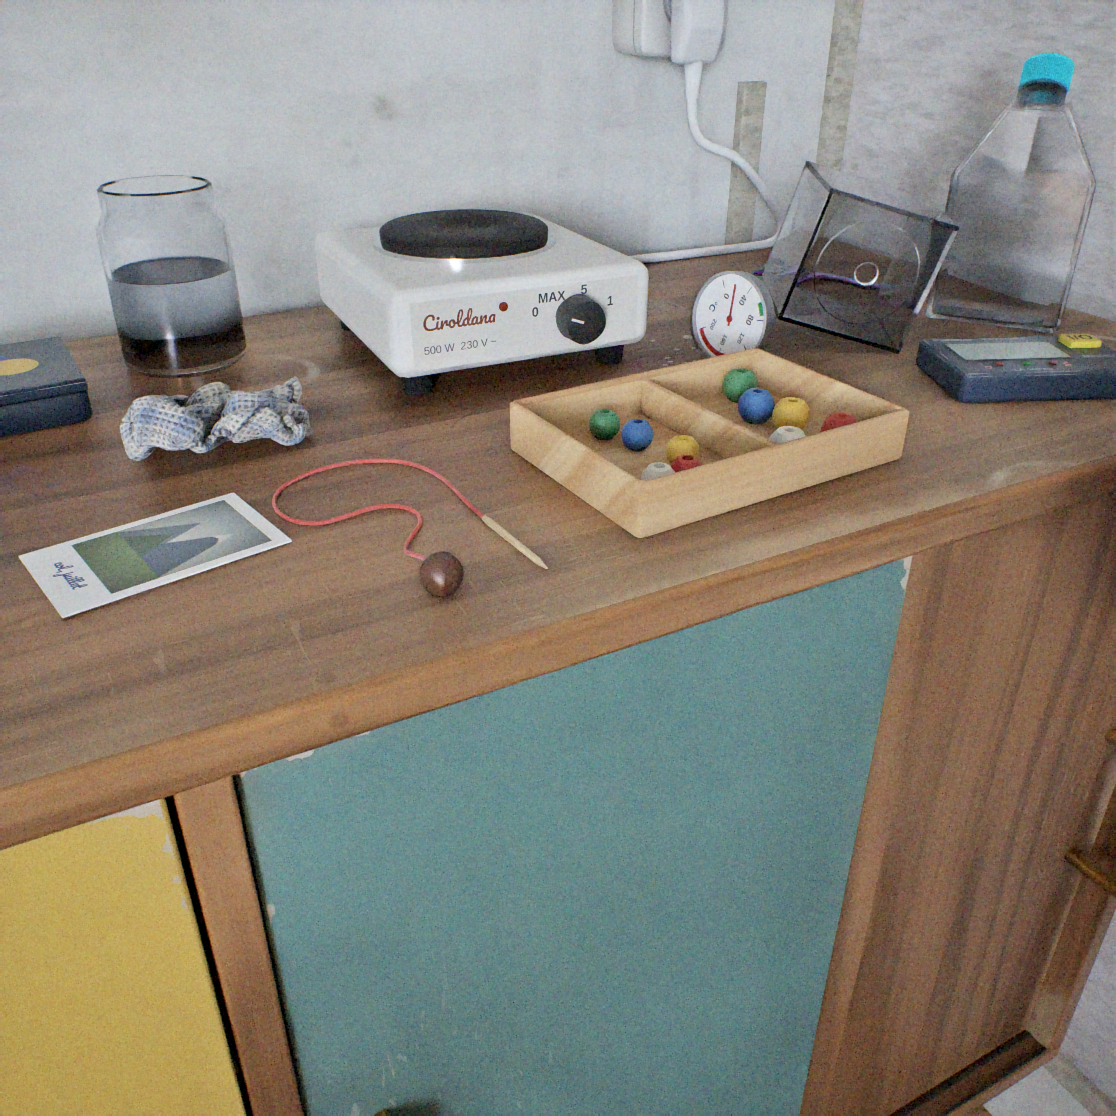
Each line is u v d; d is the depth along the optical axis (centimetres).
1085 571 55.8
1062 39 66.3
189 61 60.1
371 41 64.5
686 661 40.6
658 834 44.8
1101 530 54.7
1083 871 70.7
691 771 43.9
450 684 33.3
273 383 55.1
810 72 81.2
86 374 56.4
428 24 65.7
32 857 29.5
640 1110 55.1
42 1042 32.7
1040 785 65.0
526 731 37.9
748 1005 55.8
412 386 53.2
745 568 38.0
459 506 42.4
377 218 69.6
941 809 59.9
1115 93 64.1
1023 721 60.0
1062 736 63.4
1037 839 68.5
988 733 58.6
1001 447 47.7
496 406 52.2
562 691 37.9
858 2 79.3
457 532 40.4
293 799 34.0
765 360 52.2
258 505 42.4
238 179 64.3
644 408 49.9
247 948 35.2
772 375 52.1
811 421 49.4
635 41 69.7
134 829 30.8
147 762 29.1
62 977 31.9
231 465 45.9
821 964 57.8
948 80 74.6
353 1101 42.7
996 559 51.0
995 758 60.4
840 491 43.6
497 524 40.4
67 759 28.7
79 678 32.0
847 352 59.8
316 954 37.8
